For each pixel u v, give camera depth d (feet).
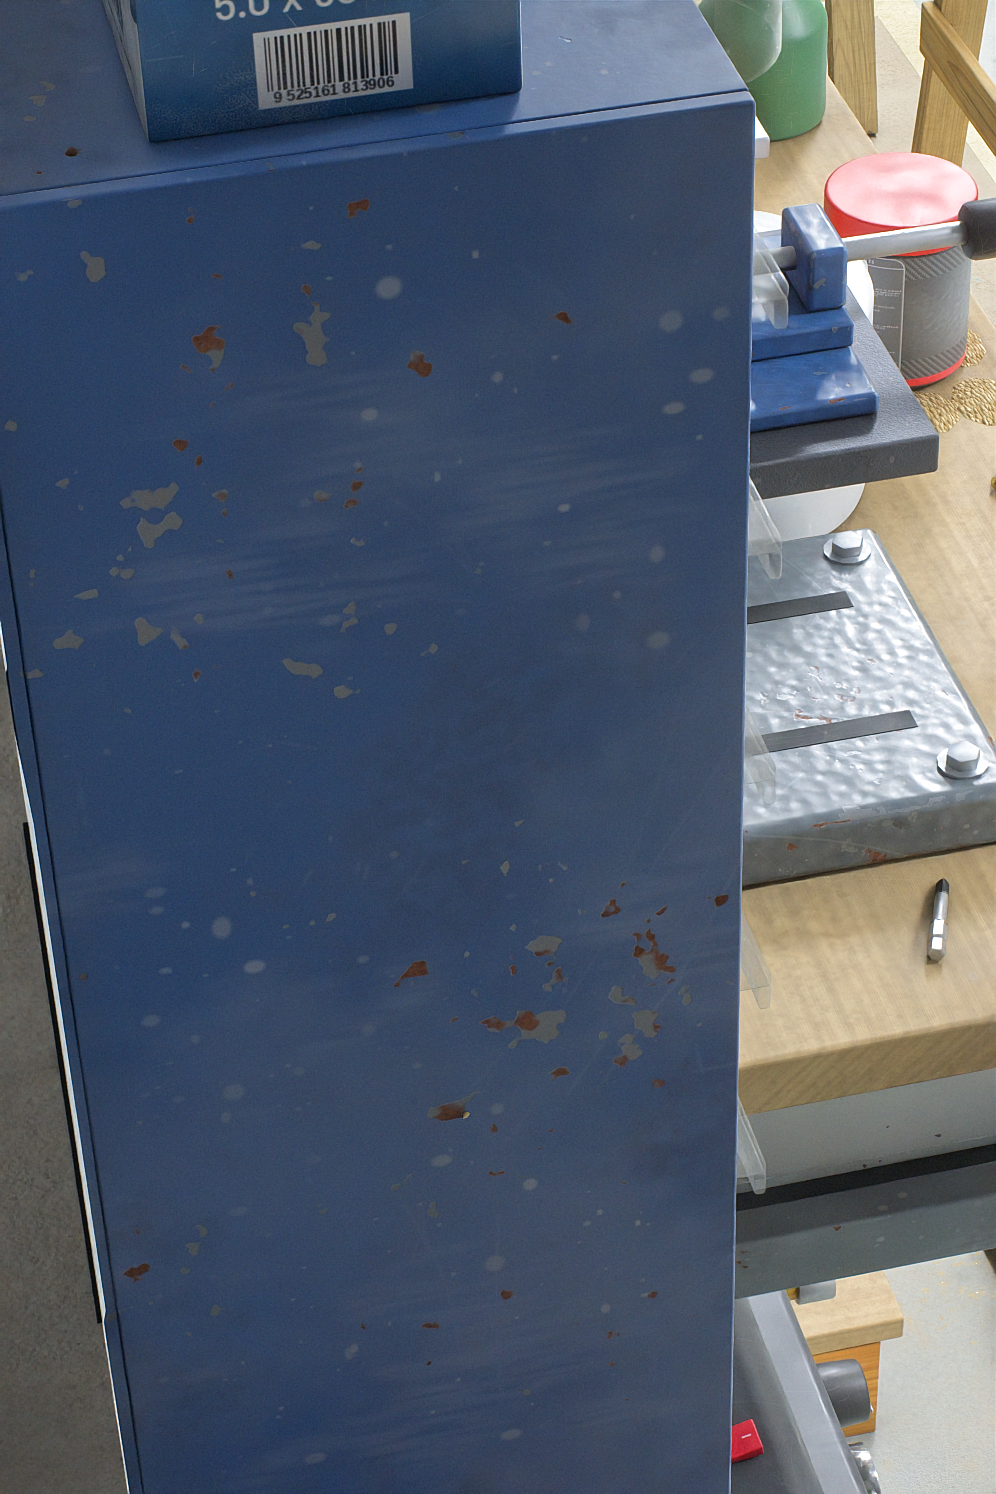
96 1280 2.264
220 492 2.172
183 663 2.246
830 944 4.728
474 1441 2.778
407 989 2.464
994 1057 4.651
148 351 2.099
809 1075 4.590
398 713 2.311
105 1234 2.546
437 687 2.305
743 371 2.207
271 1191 2.555
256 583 2.221
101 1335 2.297
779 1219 4.895
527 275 2.127
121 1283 2.578
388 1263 2.630
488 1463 2.798
